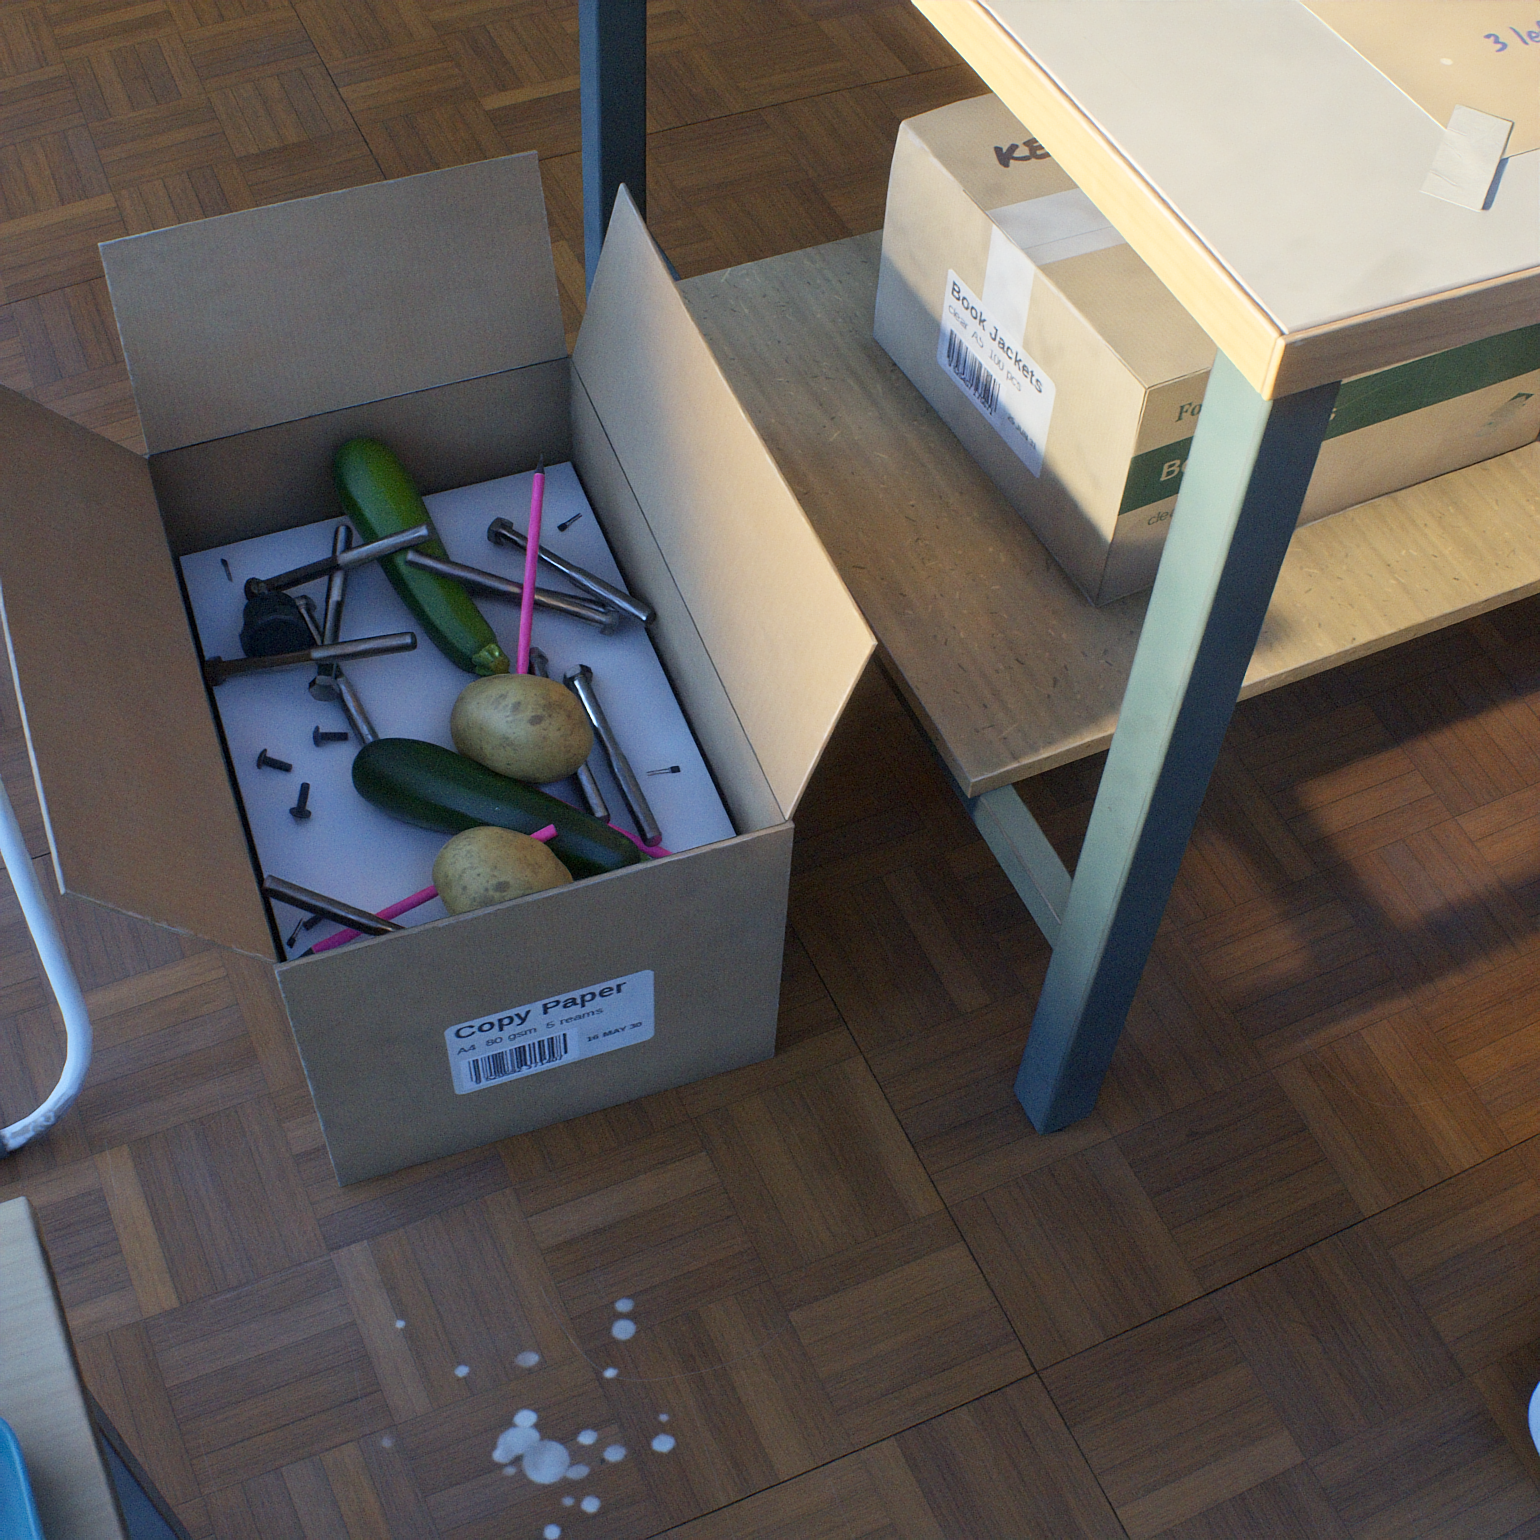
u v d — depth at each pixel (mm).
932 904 1483
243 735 1329
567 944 1200
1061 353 1283
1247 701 1608
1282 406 846
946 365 1428
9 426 1232
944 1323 1292
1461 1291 1313
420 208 1335
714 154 1999
